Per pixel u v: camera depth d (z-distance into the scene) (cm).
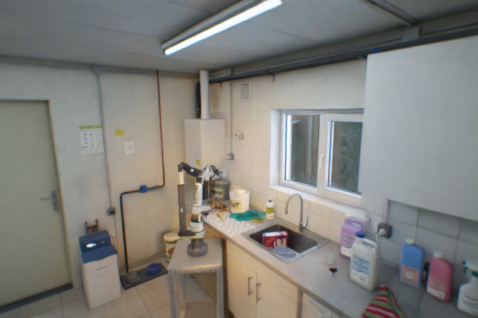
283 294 172.9
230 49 205.8
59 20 139.7
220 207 274.0
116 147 292.3
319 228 218.1
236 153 301.0
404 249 151.5
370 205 181.0
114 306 258.1
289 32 162.2
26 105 249.8
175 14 131.3
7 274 257.1
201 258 197.8
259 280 192.3
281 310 176.3
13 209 253.7
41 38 173.4
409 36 148.1
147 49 204.8
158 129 319.6
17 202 254.9
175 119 331.7
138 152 308.2
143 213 321.5
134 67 287.7
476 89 106.2
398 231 168.1
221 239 227.2
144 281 295.6
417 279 148.4
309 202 221.0
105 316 245.5
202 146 296.0
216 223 237.7
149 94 307.4
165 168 331.8
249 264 200.2
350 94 183.8
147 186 320.2
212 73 322.9
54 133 255.3
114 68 280.8
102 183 288.1
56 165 269.0
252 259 196.3
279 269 168.3
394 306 135.2
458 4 120.9
